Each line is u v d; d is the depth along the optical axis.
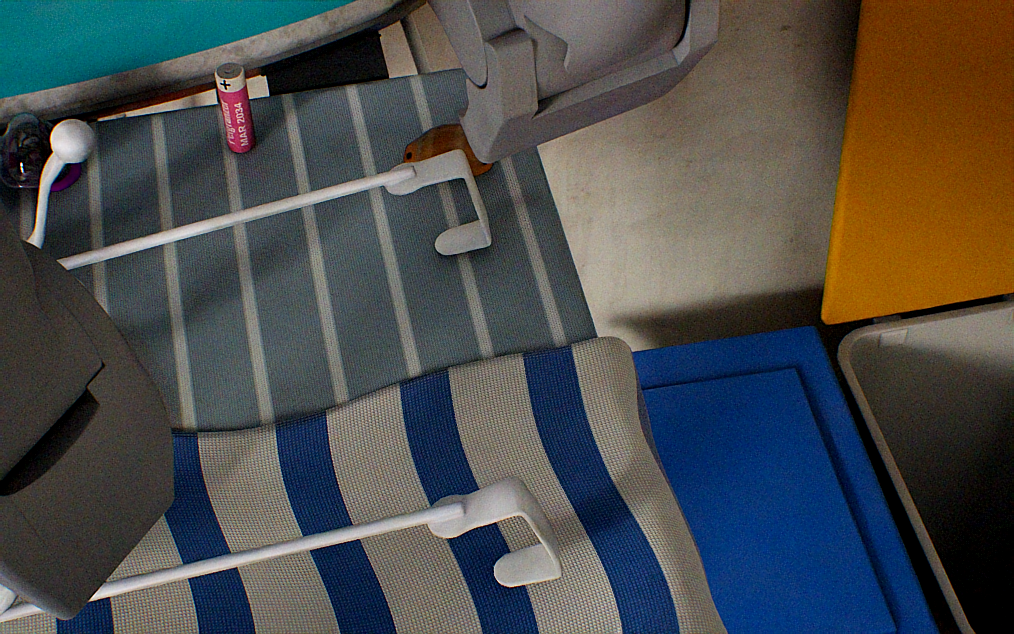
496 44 0.553
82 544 0.581
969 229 1.302
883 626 1.146
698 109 1.240
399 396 0.756
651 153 1.264
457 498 0.660
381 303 0.795
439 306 0.793
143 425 0.585
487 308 0.791
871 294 1.329
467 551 0.702
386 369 0.768
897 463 1.480
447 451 0.736
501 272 0.806
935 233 1.298
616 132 1.241
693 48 0.587
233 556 0.659
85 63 0.877
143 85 0.897
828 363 1.305
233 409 0.755
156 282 0.807
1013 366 1.415
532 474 0.726
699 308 1.407
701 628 0.673
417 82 0.897
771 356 1.310
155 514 0.618
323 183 0.849
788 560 1.182
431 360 0.771
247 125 0.852
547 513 0.713
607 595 0.686
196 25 0.887
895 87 1.191
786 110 1.259
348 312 0.791
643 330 1.414
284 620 0.682
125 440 0.580
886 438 1.450
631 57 0.578
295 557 0.702
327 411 0.751
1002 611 1.600
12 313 0.512
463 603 0.685
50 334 0.535
